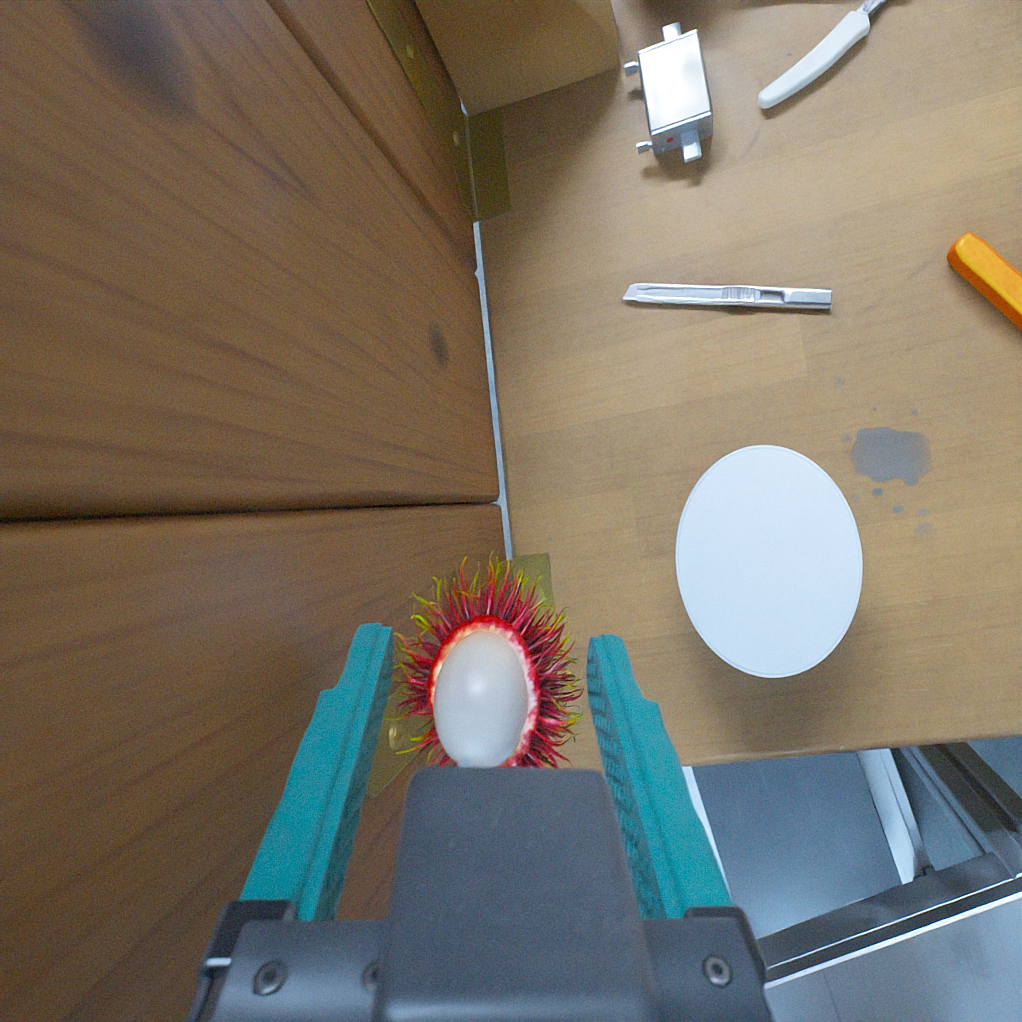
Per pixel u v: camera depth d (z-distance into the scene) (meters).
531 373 0.495
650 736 0.169
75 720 0.118
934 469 0.426
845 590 0.371
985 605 0.413
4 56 0.120
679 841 0.138
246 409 0.182
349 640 0.226
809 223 0.456
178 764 0.141
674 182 0.480
